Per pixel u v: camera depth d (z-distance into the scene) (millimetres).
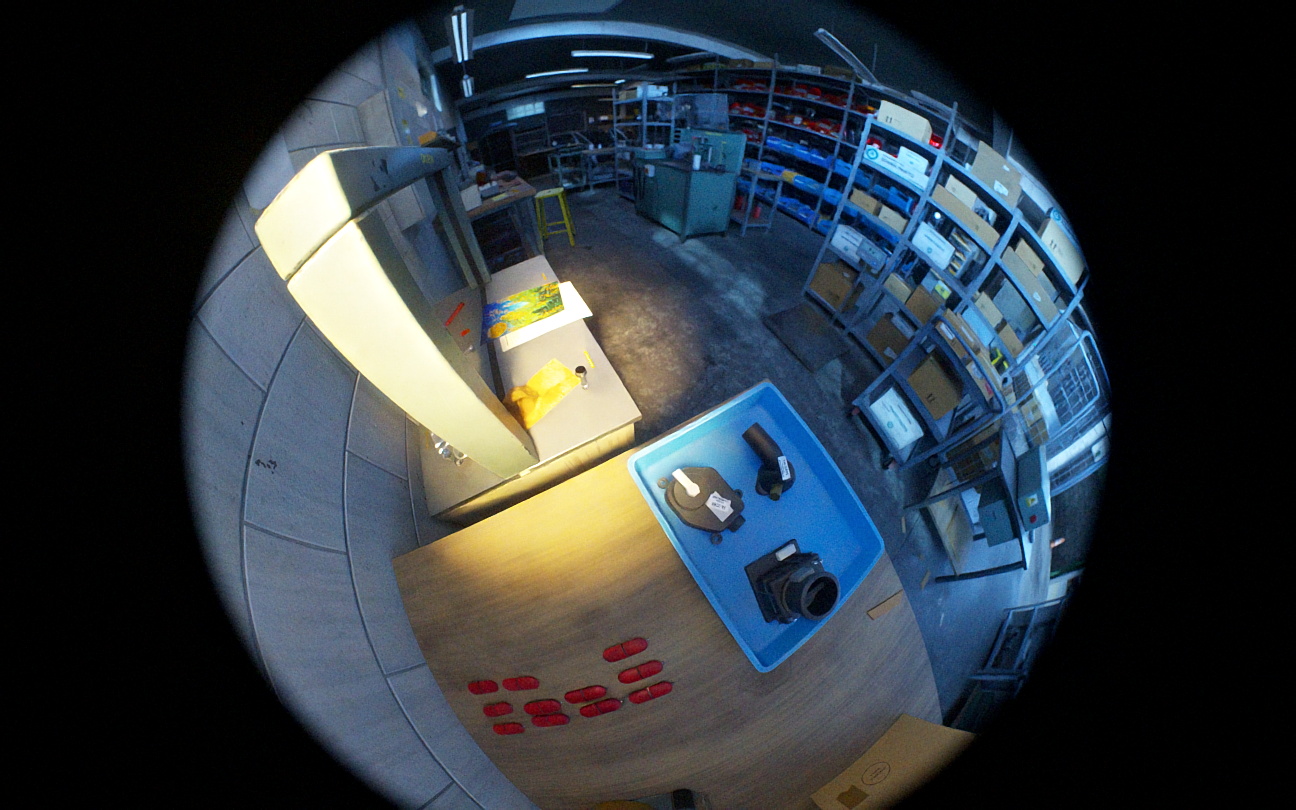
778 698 199
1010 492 349
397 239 601
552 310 731
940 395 792
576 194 3654
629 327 1781
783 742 145
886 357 1556
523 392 542
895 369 980
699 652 254
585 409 568
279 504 89
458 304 785
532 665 234
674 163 1921
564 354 645
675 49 1837
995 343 2171
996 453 634
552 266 2236
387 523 319
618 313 1855
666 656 252
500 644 244
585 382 570
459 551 308
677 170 1832
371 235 96
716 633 267
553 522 342
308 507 145
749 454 390
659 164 1958
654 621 278
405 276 158
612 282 2061
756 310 1921
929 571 870
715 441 401
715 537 331
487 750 121
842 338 1717
